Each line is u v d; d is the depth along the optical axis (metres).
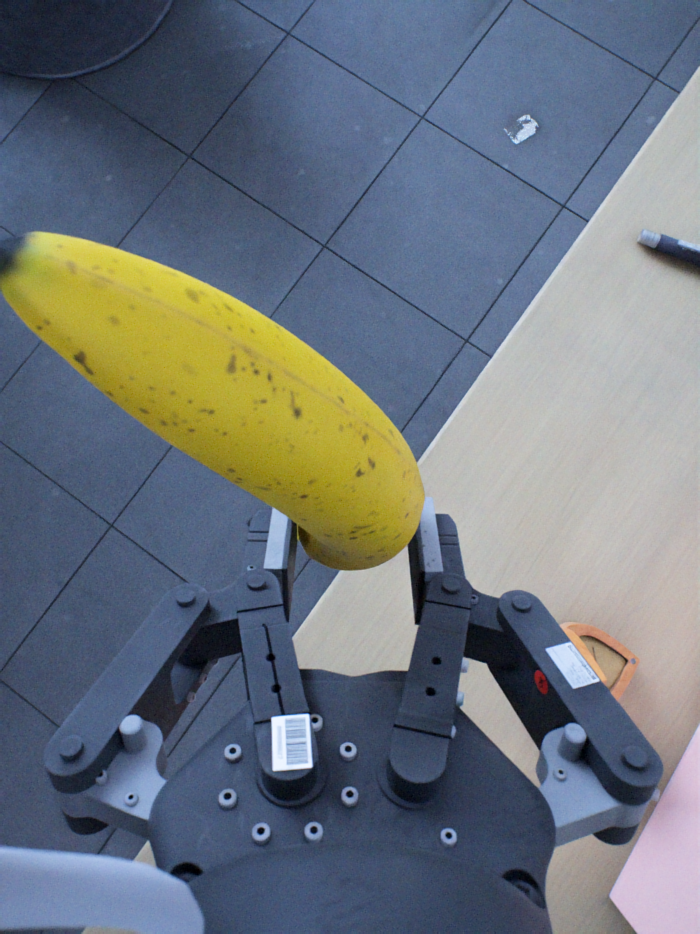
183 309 0.121
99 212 1.285
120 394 0.124
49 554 1.191
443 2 1.331
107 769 0.160
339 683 0.172
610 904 0.397
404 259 1.255
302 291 1.251
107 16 1.241
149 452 1.214
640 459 0.436
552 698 0.172
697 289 0.451
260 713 0.158
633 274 0.454
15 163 1.305
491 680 0.418
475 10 1.327
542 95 1.296
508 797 0.149
